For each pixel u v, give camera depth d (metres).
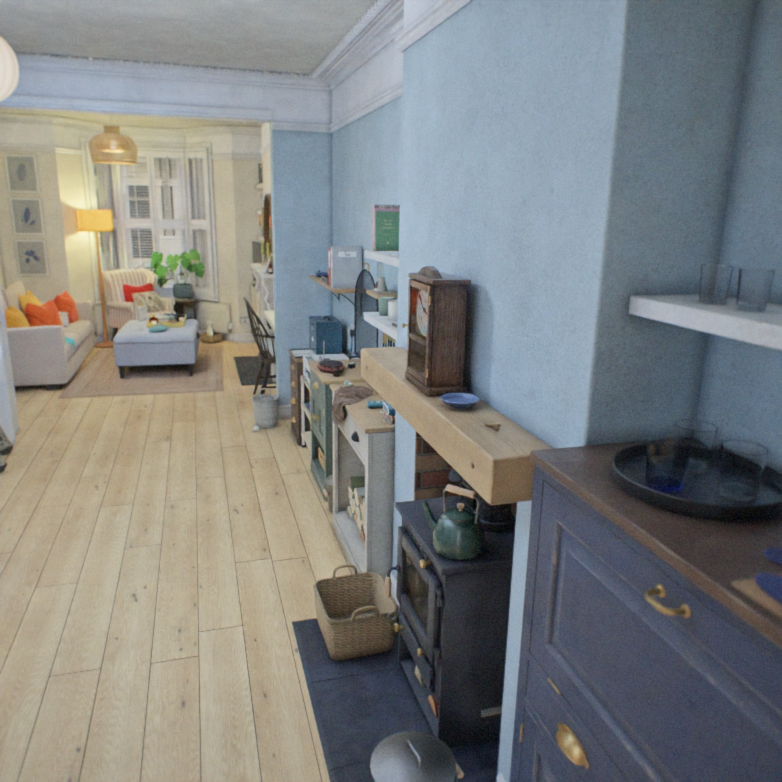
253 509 4.128
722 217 1.470
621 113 1.341
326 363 4.300
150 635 2.897
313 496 4.332
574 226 1.509
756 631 0.906
